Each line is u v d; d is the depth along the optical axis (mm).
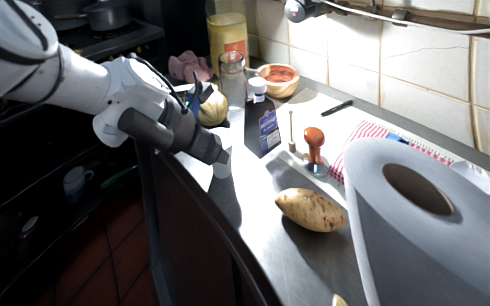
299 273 491
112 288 1308
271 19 1083
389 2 746
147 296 1263
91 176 1456
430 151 683
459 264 304
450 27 623
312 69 988
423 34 710
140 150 1054
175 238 982
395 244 321
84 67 373
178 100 505
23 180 1244
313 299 473
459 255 309
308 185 604
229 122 809
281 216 553
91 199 1417
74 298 1327
